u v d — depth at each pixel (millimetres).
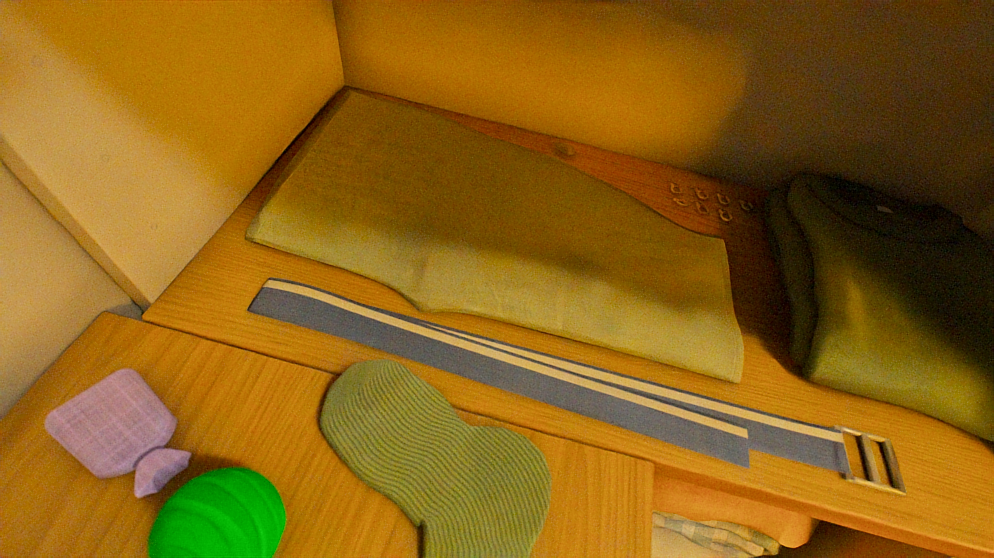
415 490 294
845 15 417
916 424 384
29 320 303
